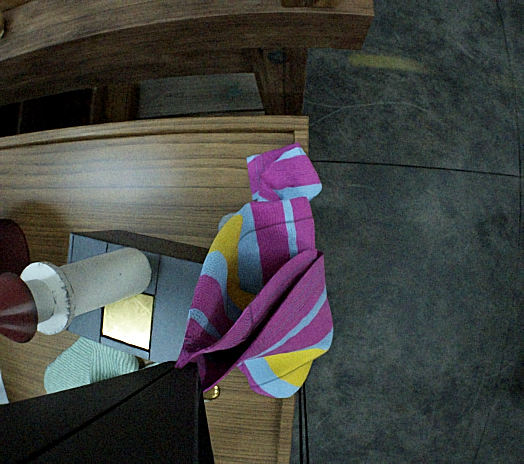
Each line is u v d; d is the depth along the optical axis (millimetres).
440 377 992
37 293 117
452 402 986
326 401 1041
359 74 1005
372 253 1015
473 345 975
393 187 1002
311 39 241
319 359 1041
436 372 993
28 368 328
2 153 325
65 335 318
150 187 301
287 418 279
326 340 237
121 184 305
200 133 295
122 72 358
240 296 243
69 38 225
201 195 296
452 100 968
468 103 960
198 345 115
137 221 304
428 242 992
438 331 992
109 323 225
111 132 293
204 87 807
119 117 857
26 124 782
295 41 247
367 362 1023
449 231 982
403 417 1009
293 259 211
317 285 234
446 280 986
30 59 246
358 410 1028
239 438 297
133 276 194
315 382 1044
